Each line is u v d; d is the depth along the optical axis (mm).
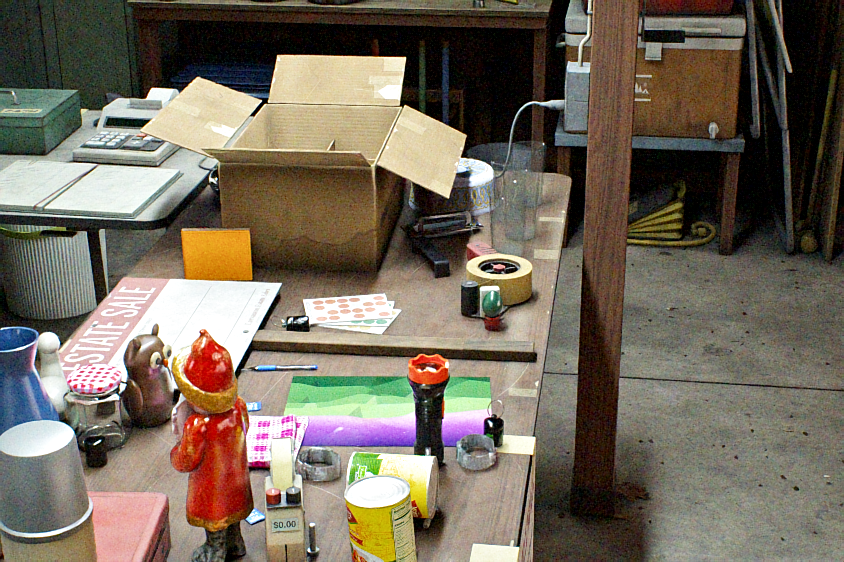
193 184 2895
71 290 4032
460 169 2754
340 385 2026
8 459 1255
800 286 4240
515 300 2284
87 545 1313
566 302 4139
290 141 2759
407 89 4657
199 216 2711
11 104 3146
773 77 4291
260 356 2121
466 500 1730
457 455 1817
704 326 3971
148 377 1882
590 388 2930
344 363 2096
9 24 4708
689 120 4318
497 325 2199
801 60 4794
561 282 4284
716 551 2913
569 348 3841
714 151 4813
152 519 1569
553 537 2966
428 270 2441
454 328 2212
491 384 2027
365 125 2728
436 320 2241
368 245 2418
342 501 1730
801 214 4841
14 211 2740
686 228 4720
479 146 4847
